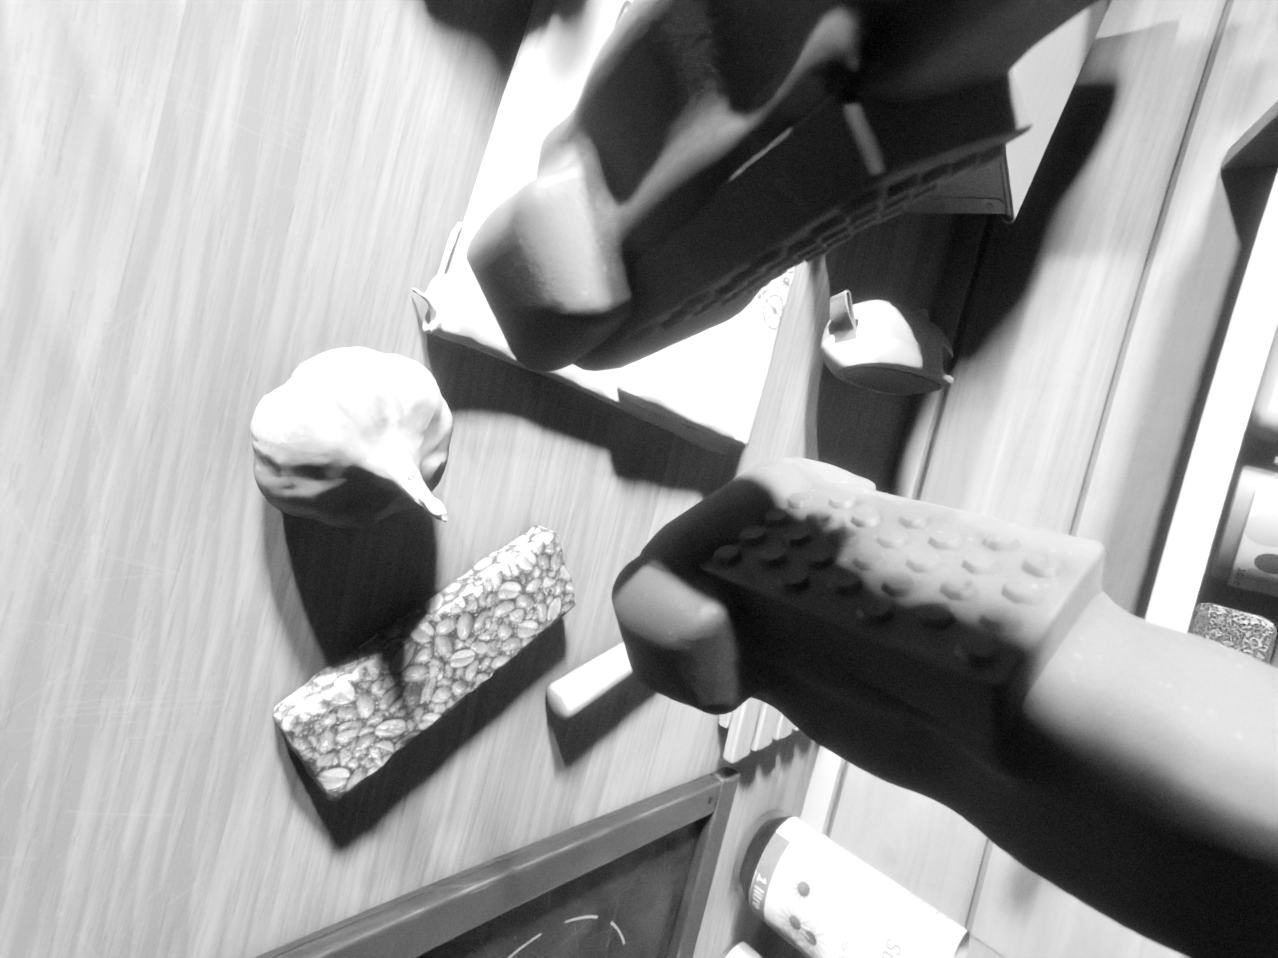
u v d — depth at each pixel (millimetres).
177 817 199
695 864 433
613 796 363
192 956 212
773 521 70
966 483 533
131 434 172
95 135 156
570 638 311
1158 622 351
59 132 151
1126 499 463
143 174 163
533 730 306
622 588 68
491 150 221
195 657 194
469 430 247
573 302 54
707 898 447
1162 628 52
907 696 52
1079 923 448
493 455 257
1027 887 468
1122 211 491
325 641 222
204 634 194
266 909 227
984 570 56
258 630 205
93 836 185
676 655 64
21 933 178
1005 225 543
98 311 162
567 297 54
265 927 228
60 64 149
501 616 258
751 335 341
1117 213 493
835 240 57
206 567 191
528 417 266
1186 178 469
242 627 201
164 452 178
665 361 296
